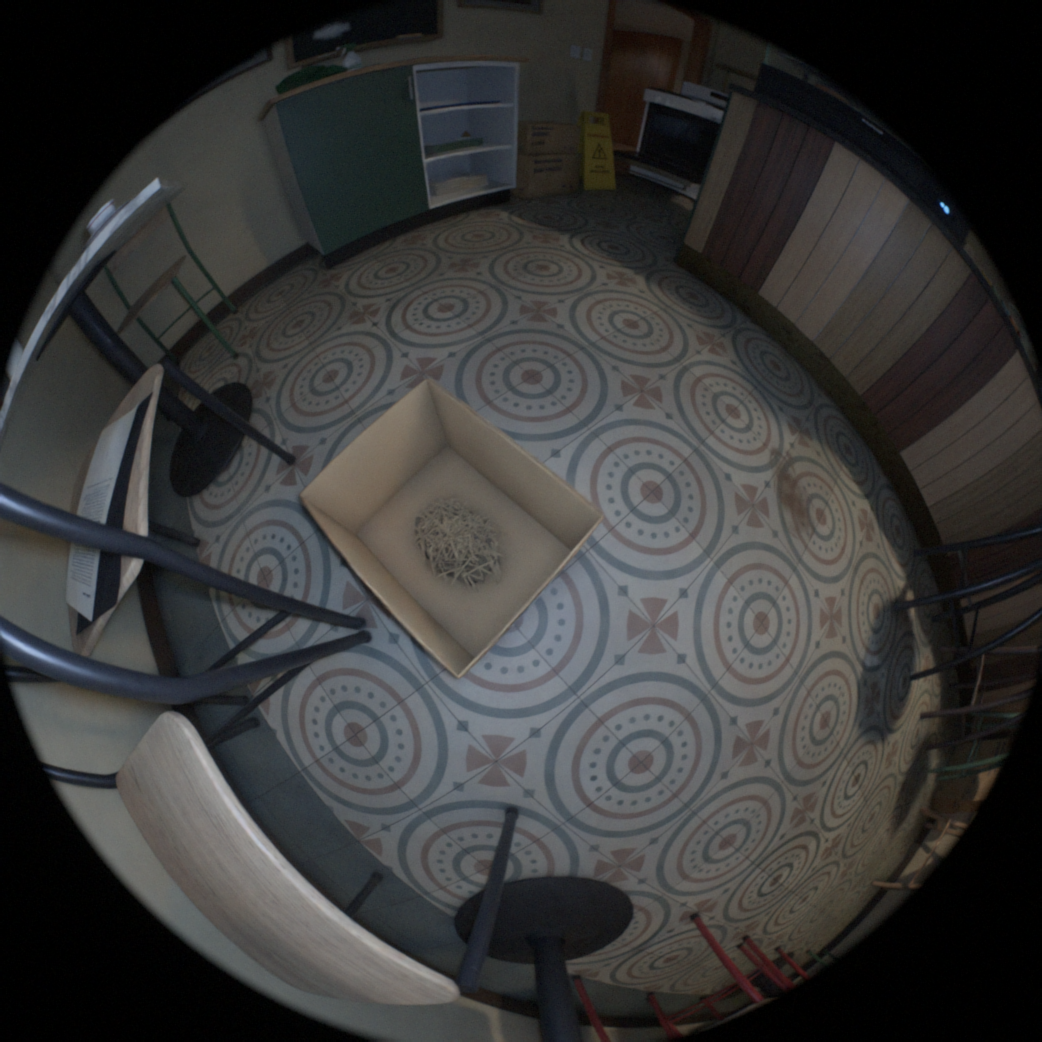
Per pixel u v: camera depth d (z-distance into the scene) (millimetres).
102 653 262
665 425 753
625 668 582
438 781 501
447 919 361
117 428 215
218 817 105
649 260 1029
